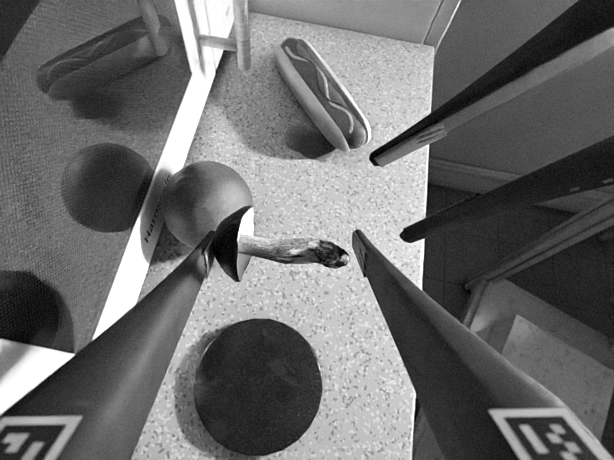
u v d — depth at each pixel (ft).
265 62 1.351
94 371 0.267
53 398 0.241
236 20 0.949
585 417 2.986
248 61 1.069
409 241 0.491
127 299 0.879
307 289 1.031
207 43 1.032
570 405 3.015
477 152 4.147
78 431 0.221
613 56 2.885
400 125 1.275
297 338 0.958
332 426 0.902
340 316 1.007
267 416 0.879
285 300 1.015
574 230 2.675
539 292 4.261
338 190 1.160
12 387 0.539
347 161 1.204
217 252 0.538
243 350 0.935
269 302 1.011
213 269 1.037
